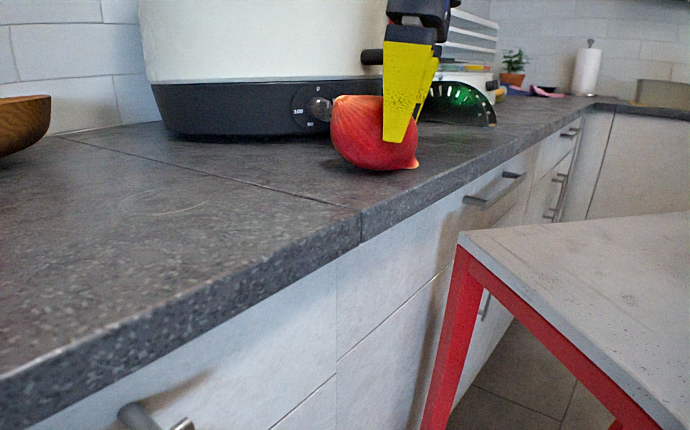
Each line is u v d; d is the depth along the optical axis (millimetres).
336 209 245
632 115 1192
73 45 580
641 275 279
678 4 1313
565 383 1088
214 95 431
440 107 614
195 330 163
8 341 121
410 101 261
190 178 321
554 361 1183
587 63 1529
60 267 174
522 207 781
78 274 167
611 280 275
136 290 155
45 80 568
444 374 432
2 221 231
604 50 1598
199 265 176
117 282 161
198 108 448
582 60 1538
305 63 417
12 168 378
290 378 271
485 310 635
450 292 399
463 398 1061
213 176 326
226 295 171
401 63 244
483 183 509
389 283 366
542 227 374
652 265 294
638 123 1189
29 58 537
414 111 340
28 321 133
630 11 1462
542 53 1771
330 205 252
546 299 255
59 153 447
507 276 297
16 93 540
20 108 353
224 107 437
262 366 241
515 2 1749
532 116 749
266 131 452
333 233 223
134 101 691
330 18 407
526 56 1649
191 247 194
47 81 569
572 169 1353
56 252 189
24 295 150
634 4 1438
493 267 316
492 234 360
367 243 309
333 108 312
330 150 427
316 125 463
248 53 401
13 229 218
